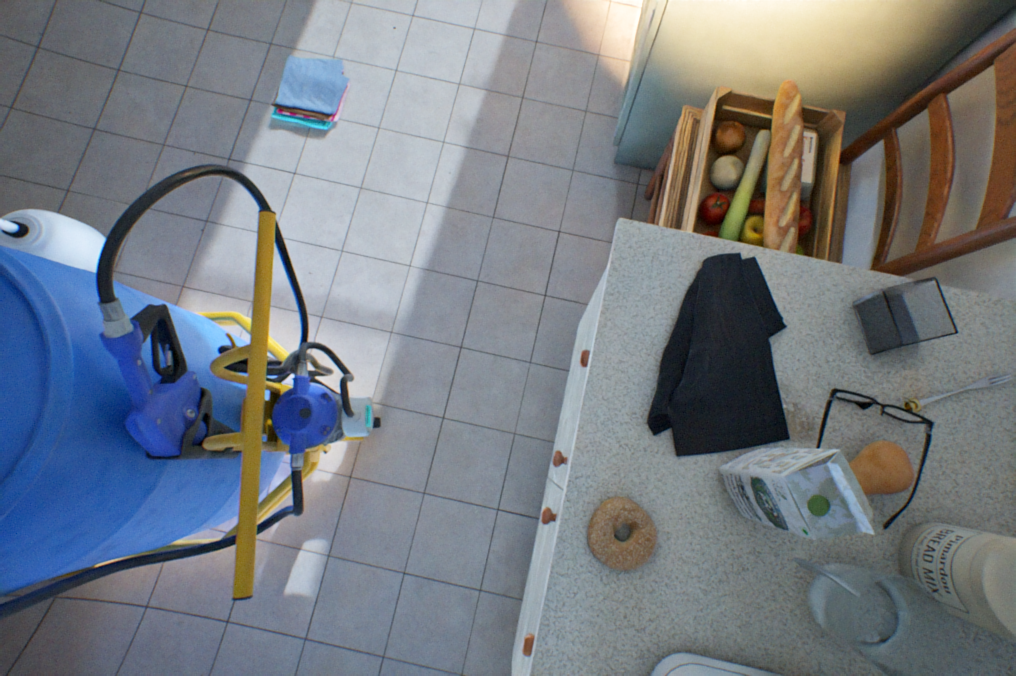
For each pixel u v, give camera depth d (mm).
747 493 720
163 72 1873
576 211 1815
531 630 1049
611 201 1825
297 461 1170
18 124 1817
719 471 817
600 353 847
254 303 809
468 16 1951
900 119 1188
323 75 1865
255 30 1915
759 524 803
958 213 1081
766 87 1377
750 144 1365
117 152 1810
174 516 1119
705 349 822
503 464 1644
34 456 757
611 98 1901
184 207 1778
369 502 1612
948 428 839
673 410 827
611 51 1938
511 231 1794
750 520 804
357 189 1808
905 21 1127
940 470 826
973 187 1059
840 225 1341
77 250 1583
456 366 1700
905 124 1327
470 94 1890
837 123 1262
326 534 1591
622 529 796
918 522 810
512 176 1833
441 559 1586
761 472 668
